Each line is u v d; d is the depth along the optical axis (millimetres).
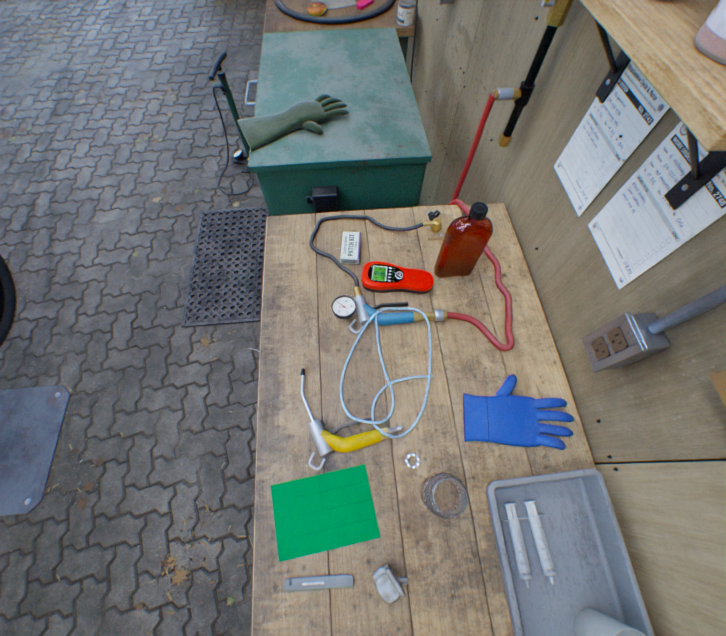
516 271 787
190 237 1950
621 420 538
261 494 581
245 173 2181
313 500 577
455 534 556
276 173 965
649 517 490
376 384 668
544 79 658
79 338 1669
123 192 2111
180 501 1356
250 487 1384
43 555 1263
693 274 401
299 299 750
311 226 840
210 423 1495
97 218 2016
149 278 1827
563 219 648
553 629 495
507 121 824
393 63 1164
